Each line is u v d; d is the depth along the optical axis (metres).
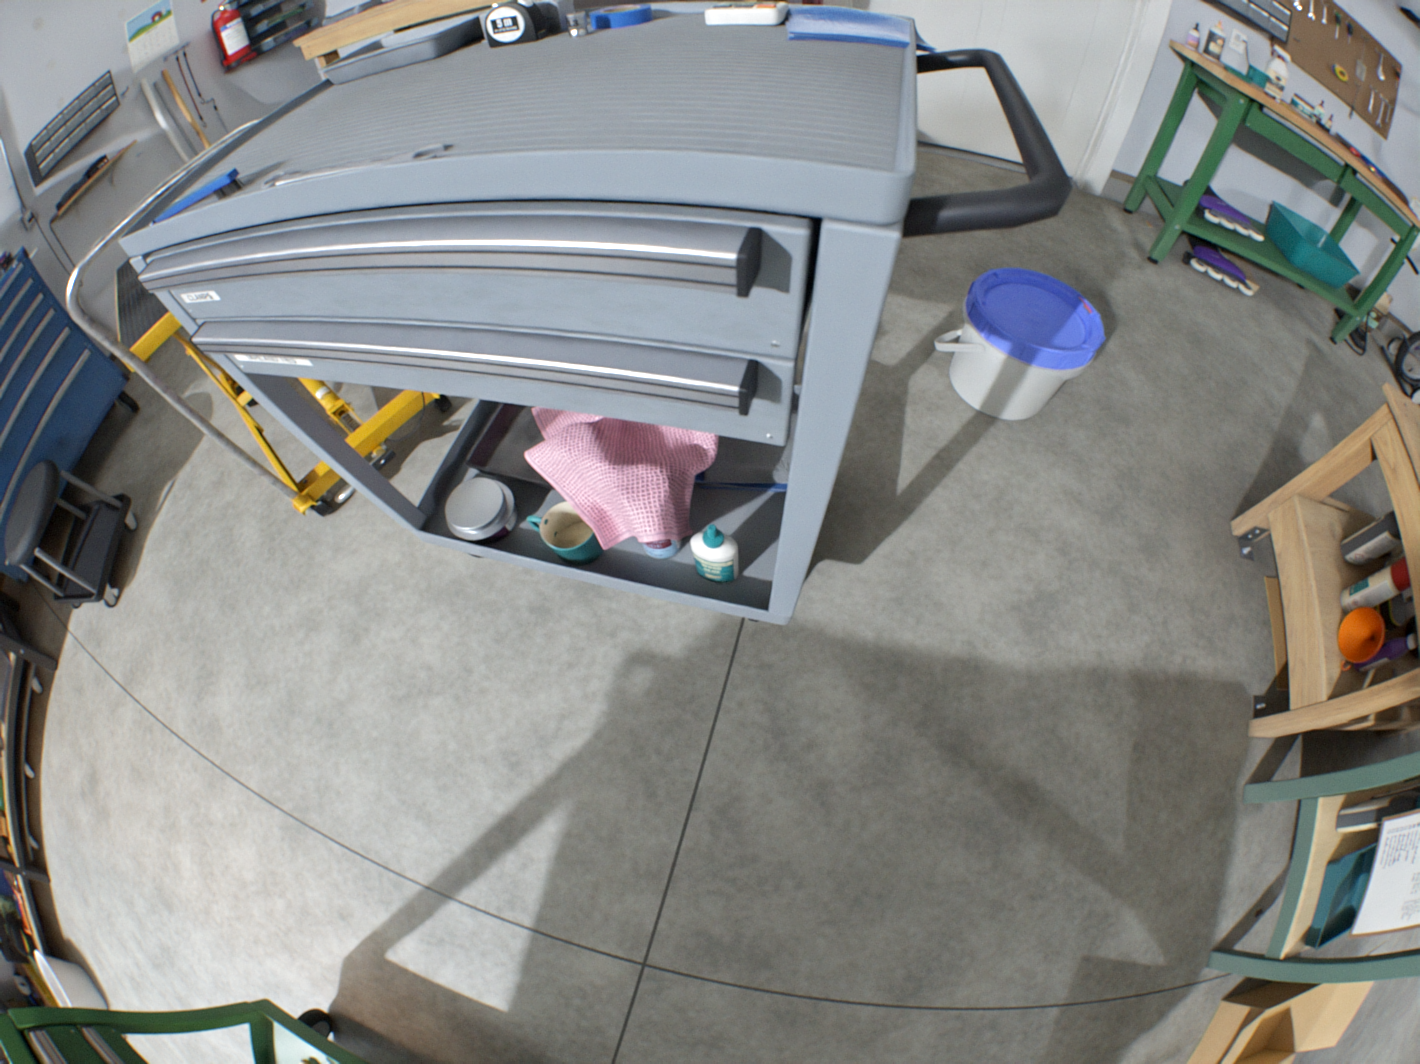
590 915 0.747
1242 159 1.328
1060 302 1.072
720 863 0.792
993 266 1.493
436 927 0.719
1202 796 0.778
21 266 0.545
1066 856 0.760
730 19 0.371
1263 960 0.445
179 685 0.908
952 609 0.992
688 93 0.269
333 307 0.336
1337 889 0.437
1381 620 0.581
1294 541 0.823
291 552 1.074
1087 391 1.249
